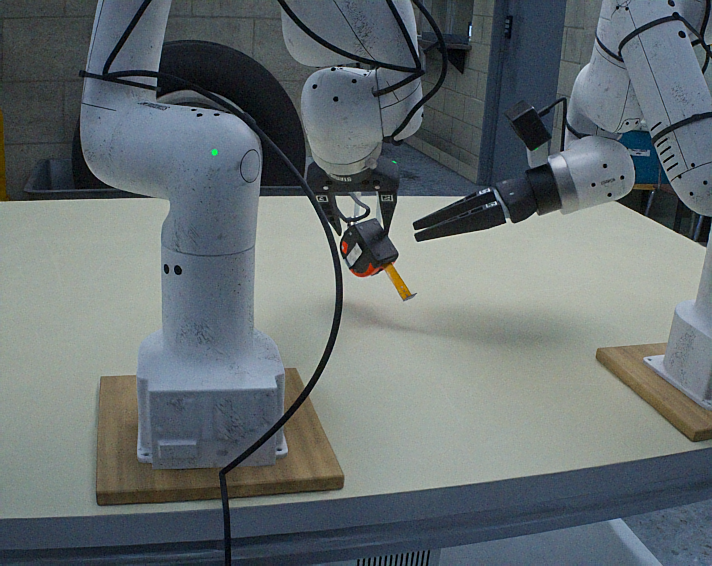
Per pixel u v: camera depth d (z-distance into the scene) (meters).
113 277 1.094
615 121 0.916
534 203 0.969
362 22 0.710
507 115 0.965
